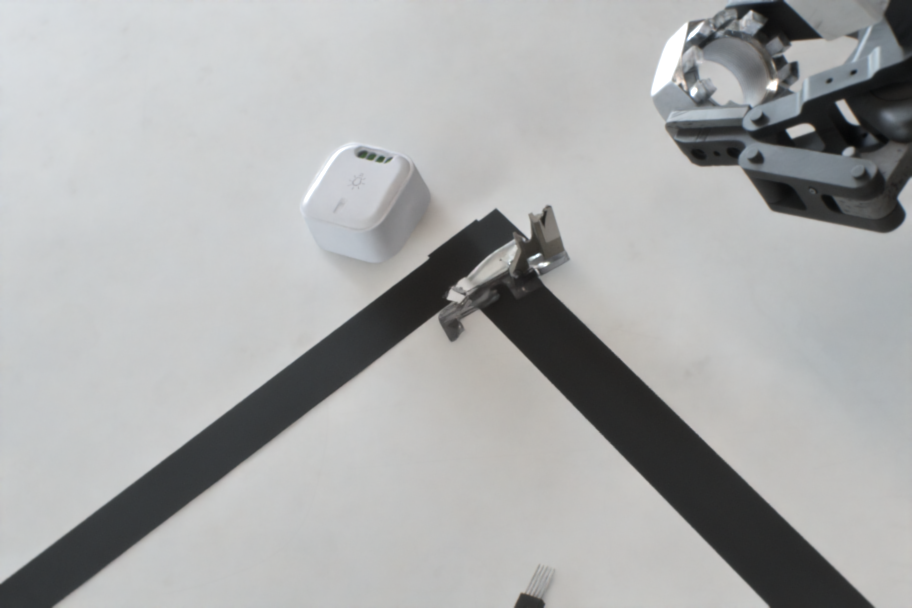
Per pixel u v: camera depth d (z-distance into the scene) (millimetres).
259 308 888
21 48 1052
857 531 729
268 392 856
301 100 961
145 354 892
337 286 881
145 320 905
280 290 890
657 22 918
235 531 817
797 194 671
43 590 829
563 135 893
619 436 787
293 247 904
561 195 872
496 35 946
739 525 746
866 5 587
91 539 838
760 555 736
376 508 802
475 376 827
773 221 827
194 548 819
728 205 840
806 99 661
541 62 926
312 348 863
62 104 1014
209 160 955
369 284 876
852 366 773
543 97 912
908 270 792
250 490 828
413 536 789
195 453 848
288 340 871
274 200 925
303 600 787
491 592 762
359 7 988
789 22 724
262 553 806
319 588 788
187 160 960
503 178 889
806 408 768
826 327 787
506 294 848
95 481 857
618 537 759
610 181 868
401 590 775
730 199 842
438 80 940
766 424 769
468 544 778
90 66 1025
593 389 804
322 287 883
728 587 732
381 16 979
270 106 965
